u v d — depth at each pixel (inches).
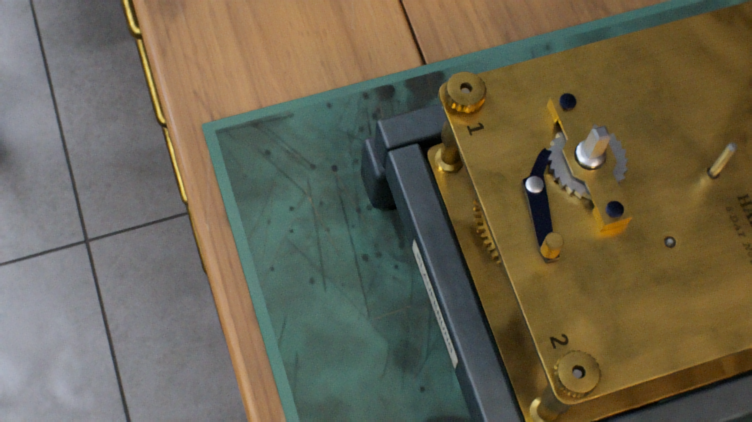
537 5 20.36
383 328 17.69
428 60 19.80
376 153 17.26
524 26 20.17
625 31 20.12
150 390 52.98
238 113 19.21
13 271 55.10
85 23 61.00
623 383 13.30
